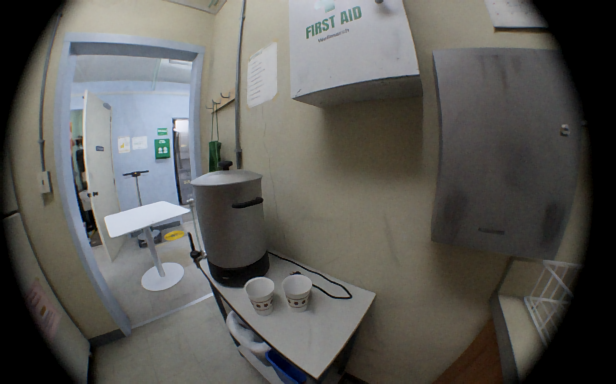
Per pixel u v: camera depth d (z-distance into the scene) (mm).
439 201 247
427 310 345
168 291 1232
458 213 224
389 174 401
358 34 259
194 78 994
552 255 87
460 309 277
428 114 309
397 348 408
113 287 1022
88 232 1879
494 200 175
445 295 312
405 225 388
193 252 459
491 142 168
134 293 1062
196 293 1293
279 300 454
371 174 434
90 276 518
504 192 161
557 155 82
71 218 461
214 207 441
